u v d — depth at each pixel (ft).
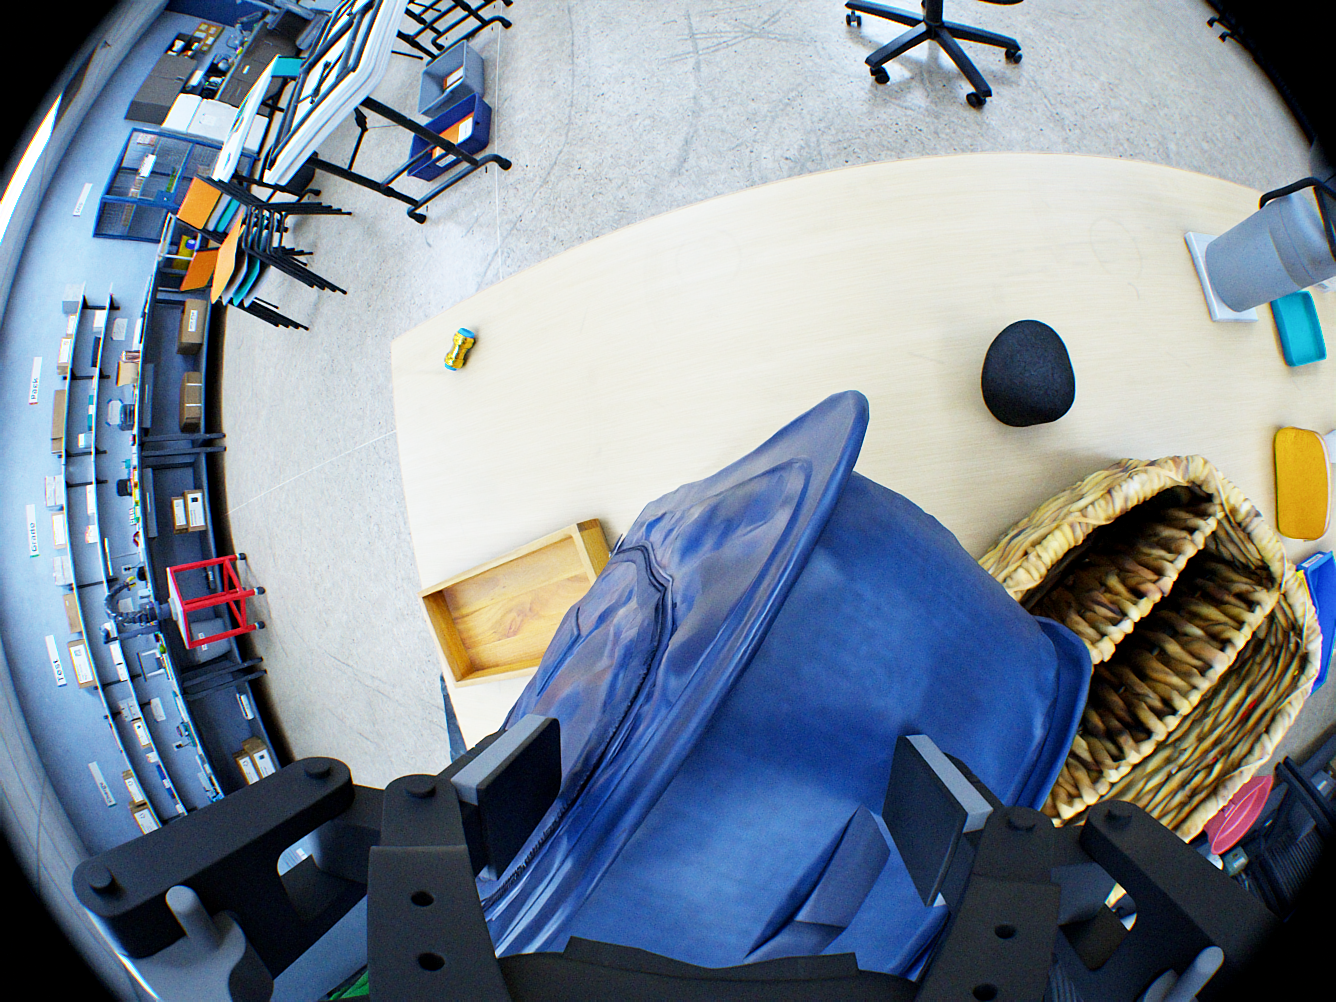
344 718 7.353
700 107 3.773
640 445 1.672
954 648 0.315
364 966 4.003
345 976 3.468
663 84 3.868
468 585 2.008
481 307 1.886
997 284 1.168
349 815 0.165
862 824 0.276
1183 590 0.773
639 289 1.614
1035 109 2.486
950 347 1.261
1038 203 1.049
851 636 0.301
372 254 5.730
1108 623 0.778
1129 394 1.019
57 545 3.910
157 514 7.721
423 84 4.580
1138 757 0.581
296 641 7.813
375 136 5.743
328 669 7.297
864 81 3.131
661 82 3.872
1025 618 0.370
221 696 8.724
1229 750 0.392
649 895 0.246
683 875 0.254
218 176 4.536
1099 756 0.690
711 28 3.556
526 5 4.384
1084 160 0.918
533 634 1.896
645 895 0.245
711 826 0.266
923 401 1.315
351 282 5.969
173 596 6.351
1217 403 0.832
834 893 0.252
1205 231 0.703
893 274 1.297
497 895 0.277
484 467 1.947
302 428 6.782
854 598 0.307
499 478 1.921
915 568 0.324
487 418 1.918
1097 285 1.013
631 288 1.625
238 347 8.287
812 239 1.376
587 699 0.432
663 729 0.264
